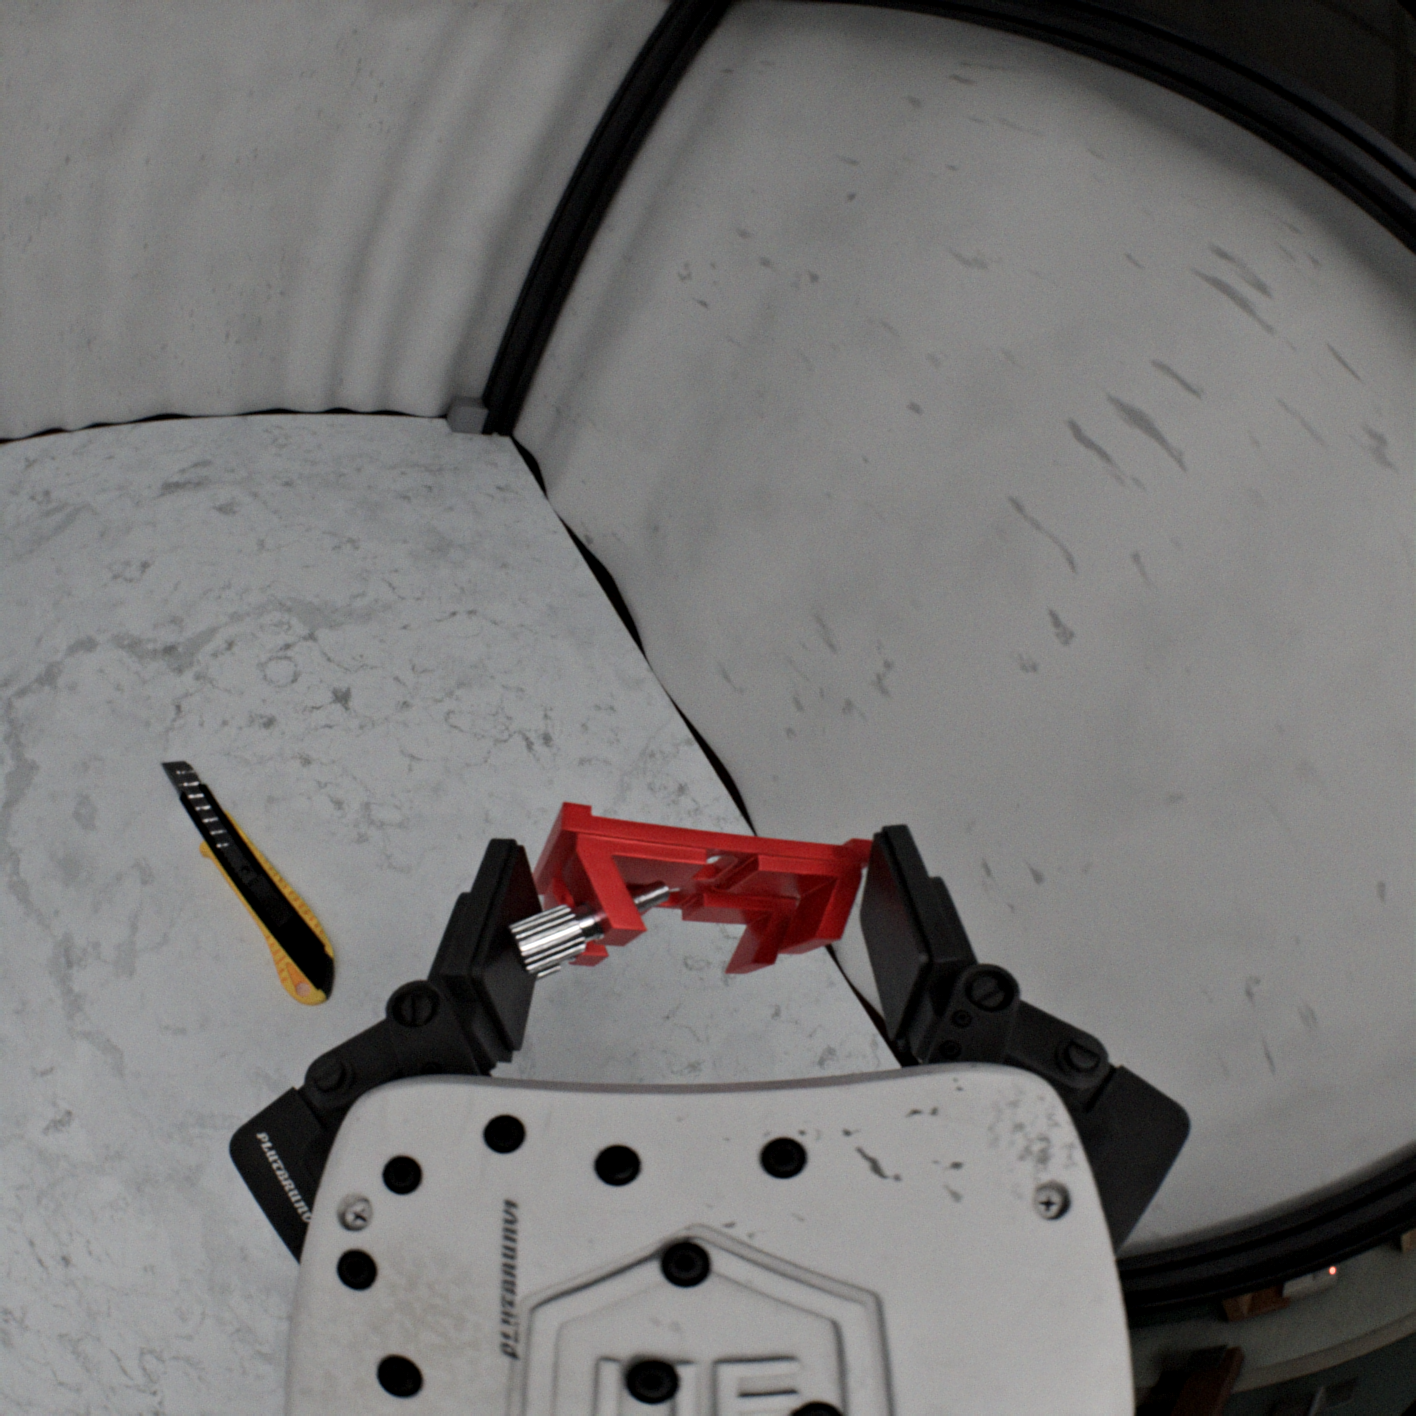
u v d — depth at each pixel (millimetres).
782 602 449
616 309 539
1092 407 259
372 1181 52
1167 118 156
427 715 418
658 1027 353
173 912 246
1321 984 184
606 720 498
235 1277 142
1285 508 194
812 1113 62
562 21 322
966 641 342
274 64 223
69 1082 152
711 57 377
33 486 313
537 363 664
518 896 124
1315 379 160
